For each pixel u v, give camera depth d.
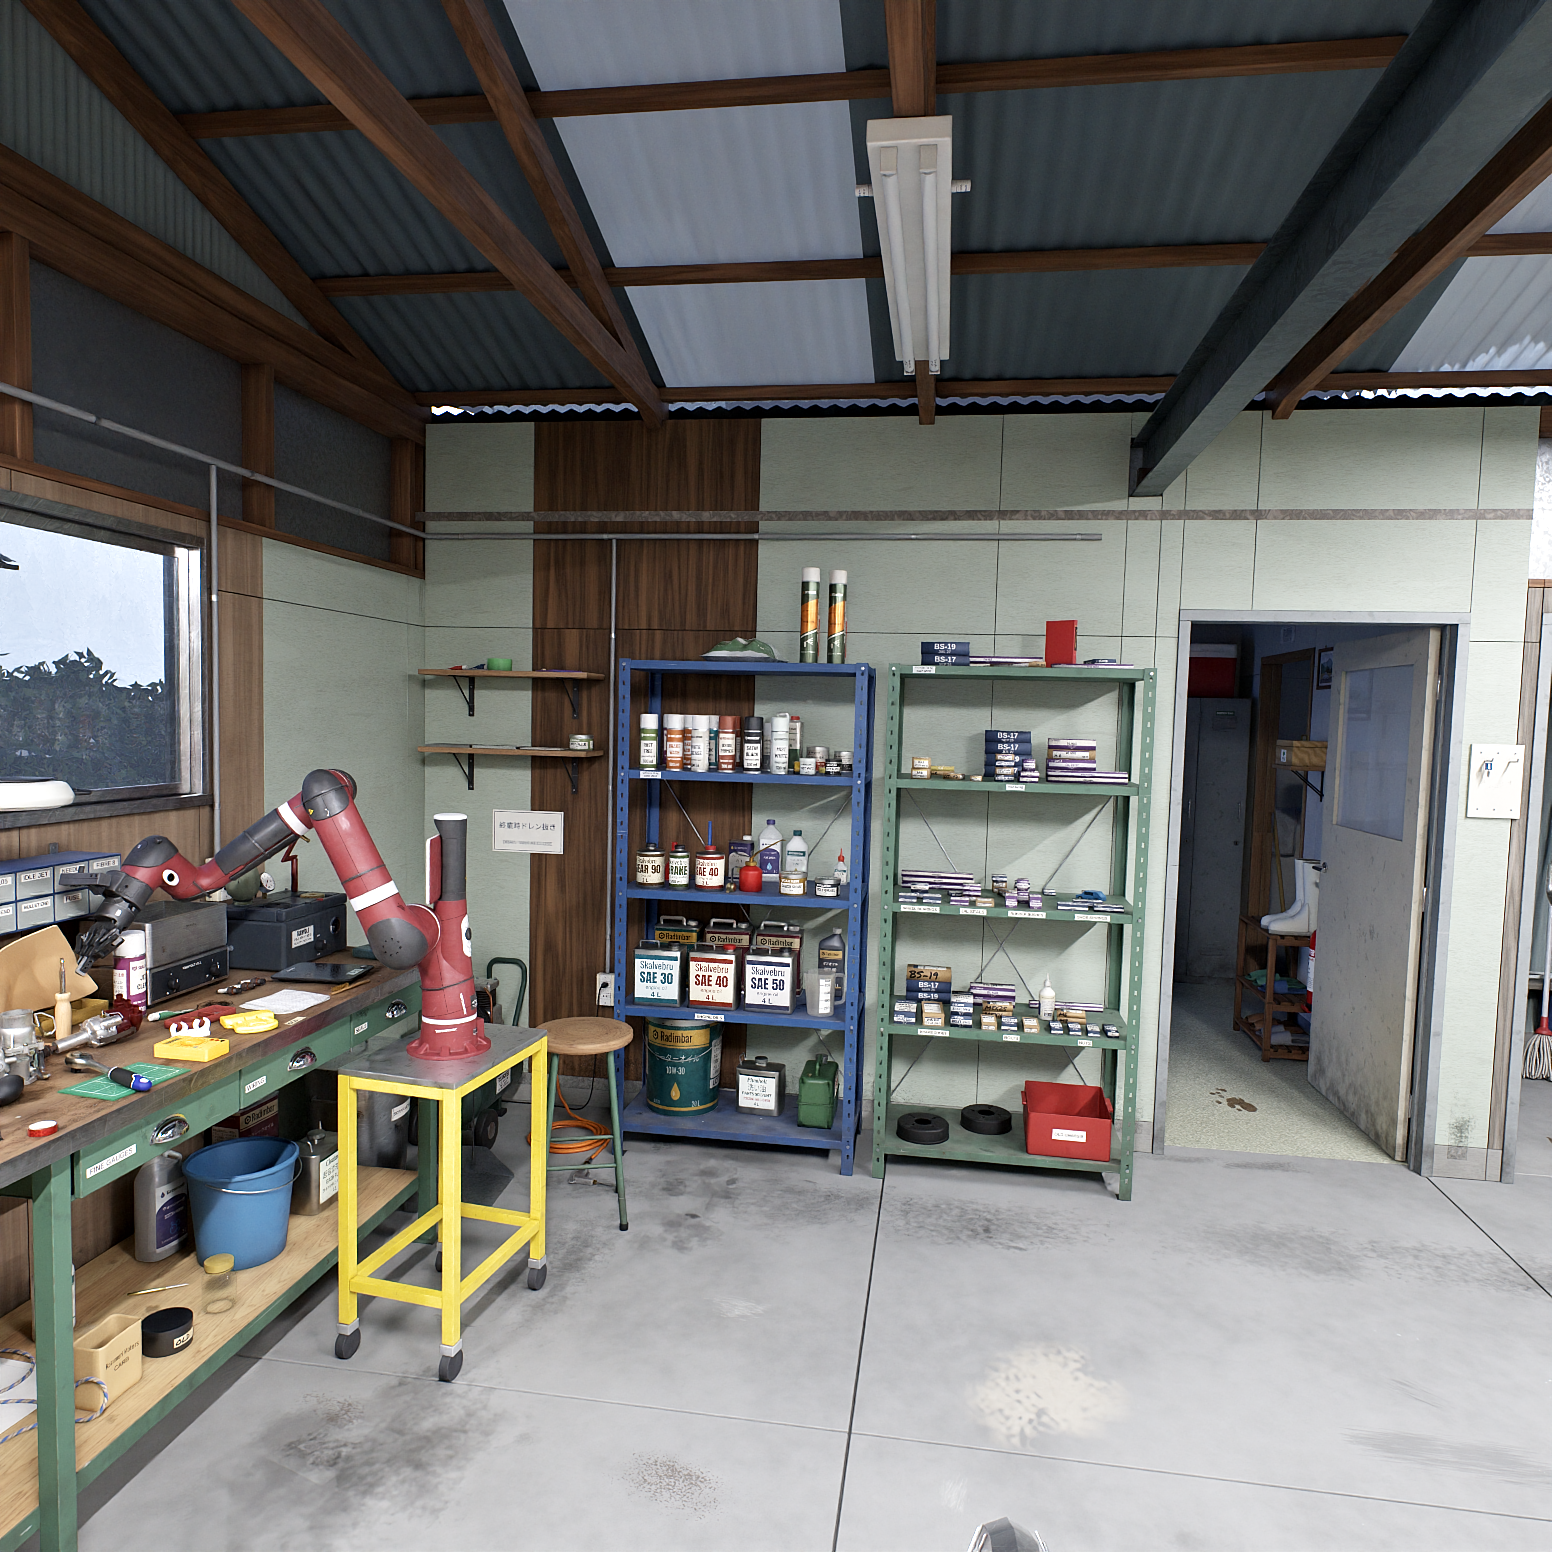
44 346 2.613
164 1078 2.096
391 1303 2.920
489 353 4.014
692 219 3.255
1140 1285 3.113
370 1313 2.869
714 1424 2.458
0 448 2.460
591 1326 2.835
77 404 2.717
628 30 2.641
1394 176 1.749
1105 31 2.556
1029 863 4.072
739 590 4.175
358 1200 3.086
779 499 4.129
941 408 4.143
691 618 4.210
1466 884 3.844
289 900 3.101
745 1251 3.251
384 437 4.184
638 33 2.639
